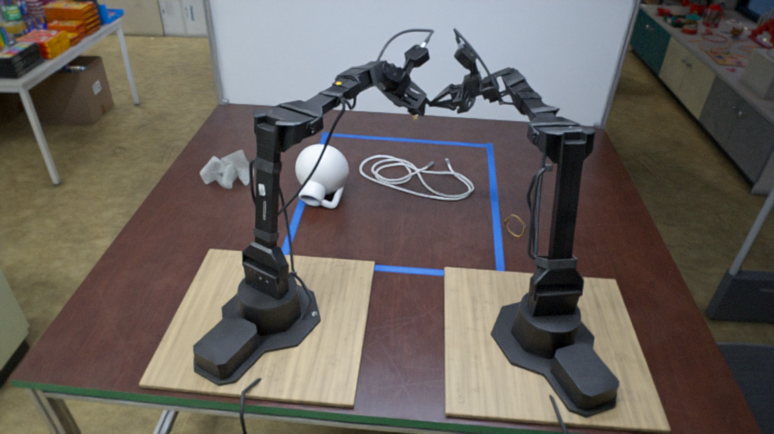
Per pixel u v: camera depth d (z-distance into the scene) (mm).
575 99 1954
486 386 1054
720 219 3080
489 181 1677
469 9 1801
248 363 1070
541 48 1857
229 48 1947
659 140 3842
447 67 1924
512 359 1098
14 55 2787
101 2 5146
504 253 1400
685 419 1018
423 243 1423
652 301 1273
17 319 2102
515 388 1052
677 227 3005
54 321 1168
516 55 1878
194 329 1148
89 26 3378
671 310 1251
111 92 4228
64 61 3134
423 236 1447
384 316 1212
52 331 1145
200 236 1420
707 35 4399
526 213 1546
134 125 3790
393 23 1849
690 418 1020
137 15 5202
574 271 1054
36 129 2945
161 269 1313
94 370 1069
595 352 1059
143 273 1300
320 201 1507
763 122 3206
